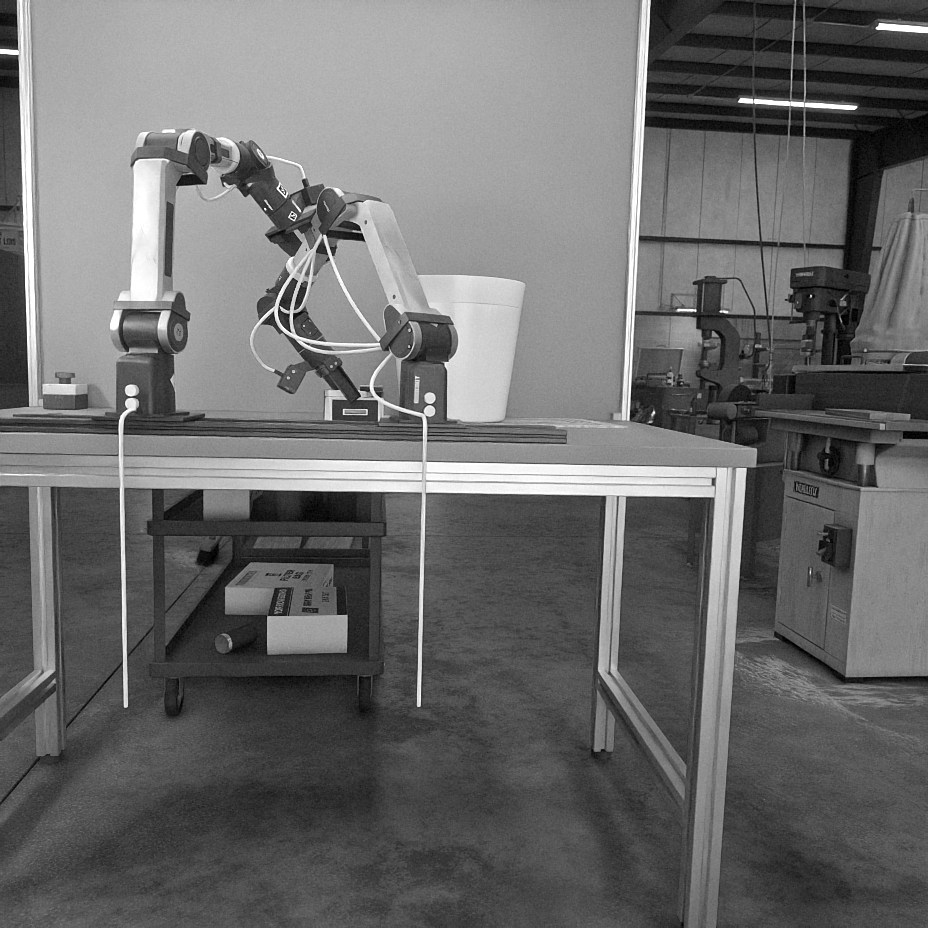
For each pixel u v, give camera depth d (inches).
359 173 71.30
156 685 91.44
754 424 153.92
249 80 69.78
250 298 71.80
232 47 69.38
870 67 554.86
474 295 59.58
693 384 758.79
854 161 750.34
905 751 80.15
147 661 98.75
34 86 68.57
